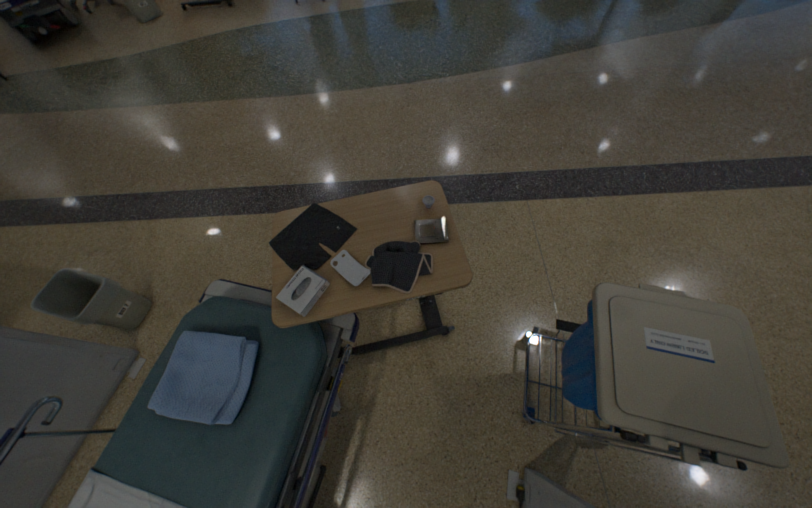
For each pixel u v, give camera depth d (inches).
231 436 39.56
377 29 141.80
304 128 111.37
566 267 78.90
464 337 71.94
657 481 57.09
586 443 60.58
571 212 86.90
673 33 125.90
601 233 83.06
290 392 41.70
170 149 110.31
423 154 101.42
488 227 86.18
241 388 41.08
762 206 84.05
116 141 114.33
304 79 126.15
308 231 47.42
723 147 95.00
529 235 84.12
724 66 113.77
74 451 64.87
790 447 58.32
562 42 127.65
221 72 132.43
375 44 135.71
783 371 64.53
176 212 95.84
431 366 69.29
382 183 96.42
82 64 142.83
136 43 149.31
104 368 67.77
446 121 108.52
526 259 80.68
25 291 85.33
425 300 73.51
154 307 80.56
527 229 85.08
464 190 93.07
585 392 41.52
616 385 34.15
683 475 57.28
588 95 110.59
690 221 83.16
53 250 91.62
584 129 102.44
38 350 55.81
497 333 71.92
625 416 32.87
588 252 80.56
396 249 43.66
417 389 67.17
